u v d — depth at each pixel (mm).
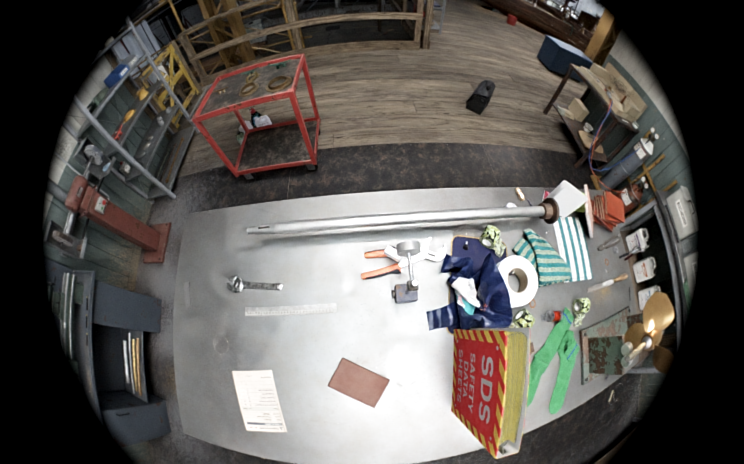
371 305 677
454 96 2222
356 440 527
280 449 506
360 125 2053
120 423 587
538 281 640
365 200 799
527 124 2094
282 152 1765
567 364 560
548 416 499
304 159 1727
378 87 2277
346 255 732
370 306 676
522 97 2290
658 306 337
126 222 1236
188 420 512
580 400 497
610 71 1168
